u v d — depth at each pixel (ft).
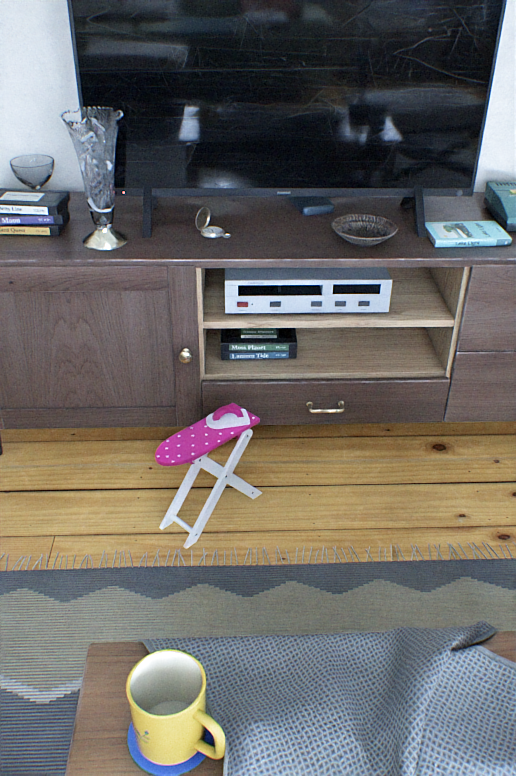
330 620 4.948
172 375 5.857
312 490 6.034
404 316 5.797
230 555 5.434
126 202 6.236
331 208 6.083
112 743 2.710
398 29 5.191
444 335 6.045
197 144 5.562
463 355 5.858
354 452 6.449
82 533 5.591
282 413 6.086
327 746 2.621
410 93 5.432
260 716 2.691
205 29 5.132
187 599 5.072
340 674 2.922
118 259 5.295
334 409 5.962
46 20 5.775
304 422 6.148
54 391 5.887
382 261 5.392
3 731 4.261
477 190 6.699
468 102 5.487
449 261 5.418
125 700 2.854
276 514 5.796
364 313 5.826
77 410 5.970
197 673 2.645
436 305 5.960
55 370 5.780
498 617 4.992
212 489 6.022
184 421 6.081
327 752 2.606
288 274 5.690
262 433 6.649
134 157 5.593
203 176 5.698
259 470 6.228
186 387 5.898
